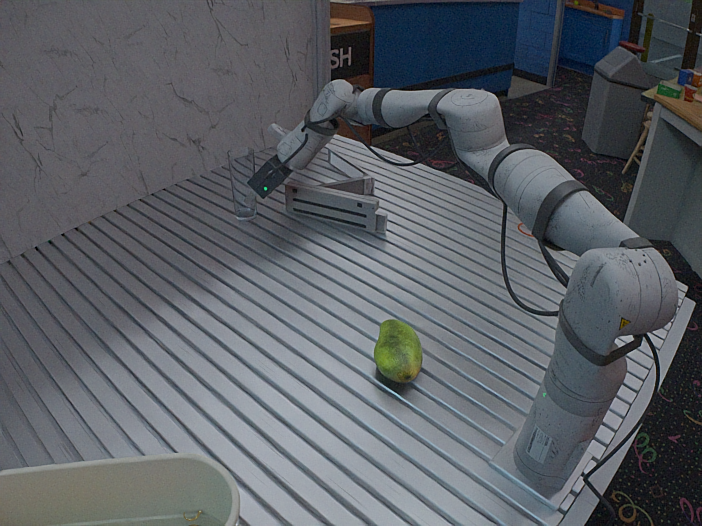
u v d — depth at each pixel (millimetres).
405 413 761
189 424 762
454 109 737
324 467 699
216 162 1422
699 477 1424
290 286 1000
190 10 1115
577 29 5388
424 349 860
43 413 784
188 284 1017
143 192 1310
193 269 1055
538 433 604
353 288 987
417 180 1330
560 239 582
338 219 1162
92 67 1037
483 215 1188
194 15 1130
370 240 1111
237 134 1420
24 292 1031
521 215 614
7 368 863
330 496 665
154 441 740
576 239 559
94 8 959
